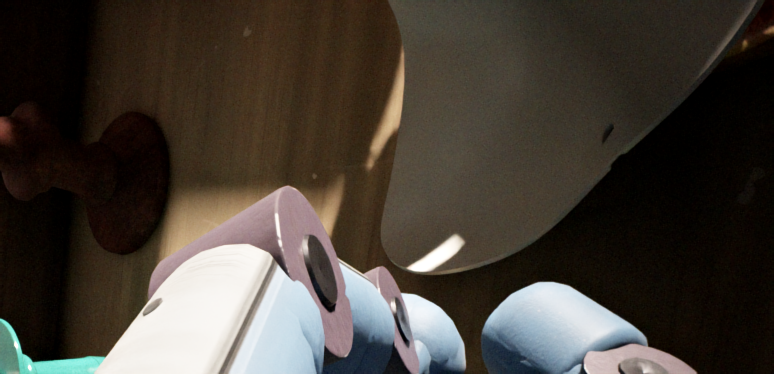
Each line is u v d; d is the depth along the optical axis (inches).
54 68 15.48
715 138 6.82
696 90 6.95
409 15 9.04
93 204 13.76
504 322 4.28
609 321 3.84
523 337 4.12
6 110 14.73
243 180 11.92
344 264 3.07
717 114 6.81
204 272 2.09
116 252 14.46
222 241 2.44
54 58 15.44
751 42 5.93
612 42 6.24
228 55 12.29
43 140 11.86
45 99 15.43
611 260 7.50
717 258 6.78
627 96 5.83
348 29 10.28
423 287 9.23
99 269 15.37
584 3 6.72
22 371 8.76
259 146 11.64
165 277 2.59
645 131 5.37
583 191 6.05
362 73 10.07
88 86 15.92
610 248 7.51
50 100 15.53
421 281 9.25
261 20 11.68
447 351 3.78
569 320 3.93
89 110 15.86
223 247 2.27
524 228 7.00
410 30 9.11
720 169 6.78
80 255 16.01
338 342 2.45
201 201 12.76
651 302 7.20
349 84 10.24
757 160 6.56
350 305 2.76
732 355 6.67
